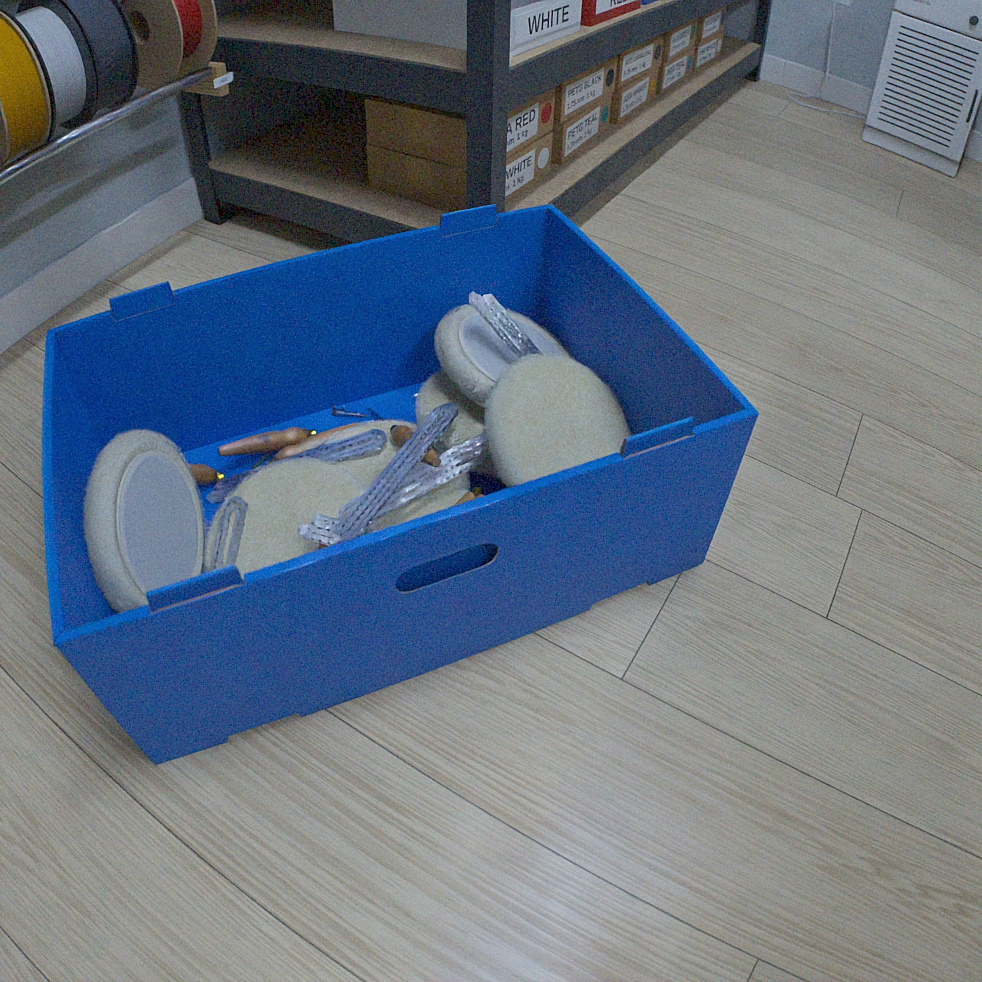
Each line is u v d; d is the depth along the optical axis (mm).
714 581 796
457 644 702
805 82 1873
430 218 1078
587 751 672
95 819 610
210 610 526
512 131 1032
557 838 618
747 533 840
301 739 676
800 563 812
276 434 890
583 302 878
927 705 689
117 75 823
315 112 1377
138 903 563
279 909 570
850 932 545
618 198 1360
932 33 1376
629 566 736
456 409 831
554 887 589
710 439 640
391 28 935
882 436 950
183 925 554
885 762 651
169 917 557
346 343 903
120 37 792
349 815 629
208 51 937
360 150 1245
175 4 857
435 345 871
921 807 616
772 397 995
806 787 640
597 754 670
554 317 962
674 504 688
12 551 808
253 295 803
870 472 905
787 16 1776
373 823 625
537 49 911
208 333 812
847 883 575
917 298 1187
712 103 1758
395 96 916
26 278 1051
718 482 698
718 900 575
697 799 638
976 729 666
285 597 549
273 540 757
